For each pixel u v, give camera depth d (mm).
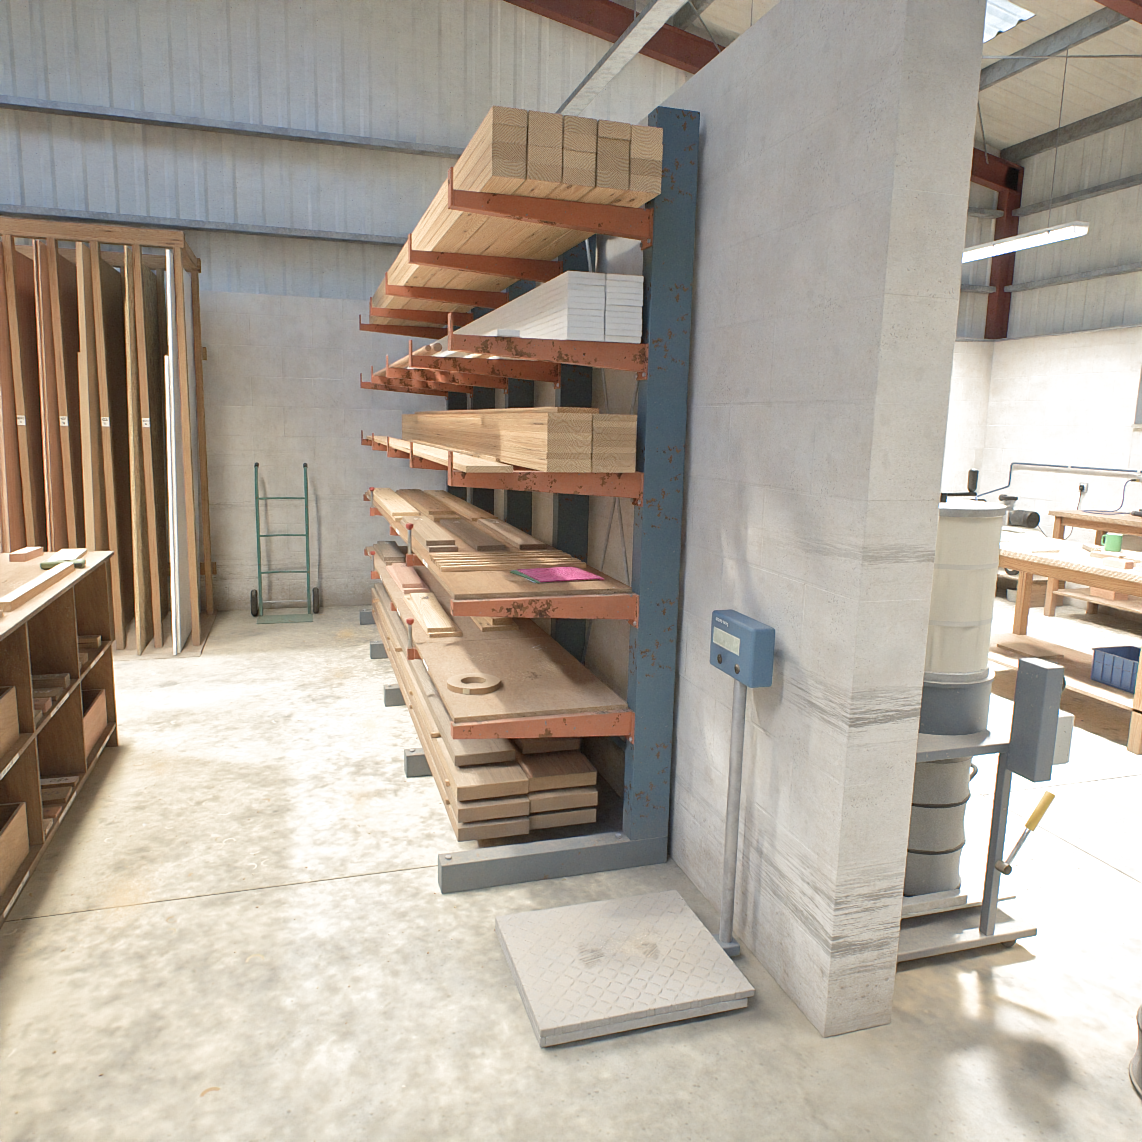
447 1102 1938
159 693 4711
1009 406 8258
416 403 6892
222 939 2520
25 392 5148
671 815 3039
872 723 2049
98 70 6062
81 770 3368
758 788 2447
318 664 5329
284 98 6424
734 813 2410
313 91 6473
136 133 6184
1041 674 2280
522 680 3145
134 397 5203
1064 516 6966
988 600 2441
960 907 2525
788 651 2275
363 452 6834
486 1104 1935
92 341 5135
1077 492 7562
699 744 2807
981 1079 2043
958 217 1892
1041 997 2344
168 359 5134
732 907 2462
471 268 3424
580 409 2798
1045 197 8019
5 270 4975
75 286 5664
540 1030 2073
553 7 6793
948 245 1896
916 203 1856
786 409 2253
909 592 2018
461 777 2988
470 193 2468
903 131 1819
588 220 2580
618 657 3508
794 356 2210
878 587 1990
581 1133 1862
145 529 5556
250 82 6346
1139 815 3479
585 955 2364
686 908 2605
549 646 3632
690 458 2813
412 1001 2271
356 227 6728
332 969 2395
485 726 2749
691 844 2887
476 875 2809
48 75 5985
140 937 2520
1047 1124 1915
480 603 2677
